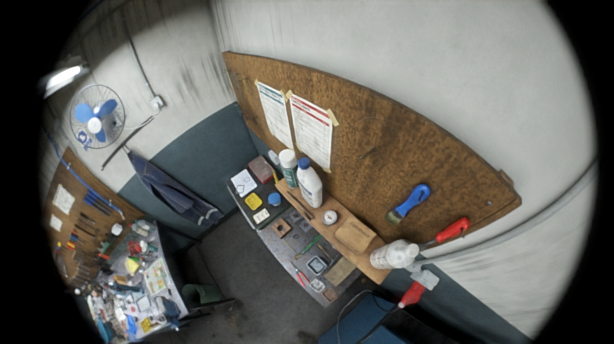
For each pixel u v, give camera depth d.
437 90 0.191
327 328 1.122
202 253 1.614
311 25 0.278
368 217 0.542
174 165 1.024
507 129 0.118
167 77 0.642
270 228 1.076
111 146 0.465
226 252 1.673
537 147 0.074
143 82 0.513
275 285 1.463
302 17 0.275
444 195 0.244
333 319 1.197
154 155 0.828
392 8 0.151
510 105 0.099
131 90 0.463
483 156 0.174
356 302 1.318
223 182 1.583
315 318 1.211
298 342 0.993
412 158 0.267
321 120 0.418
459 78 0.150
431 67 0.176
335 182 0.579
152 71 0.528
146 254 0.765
